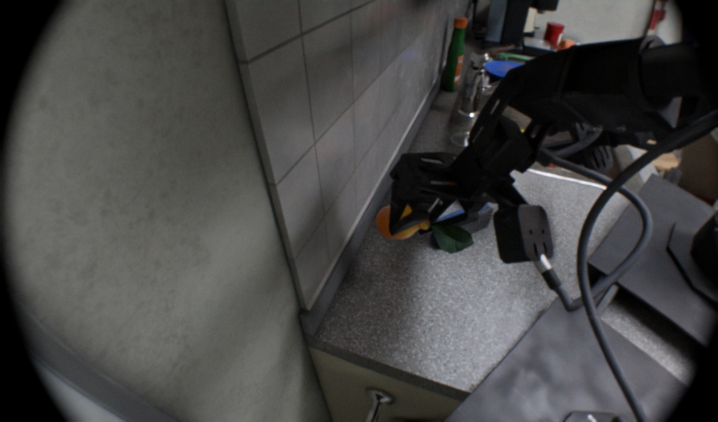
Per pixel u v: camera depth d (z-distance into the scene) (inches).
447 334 16.81
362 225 20.73
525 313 17.62
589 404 12.57
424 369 15.47
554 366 13.96
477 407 12.83
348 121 15.06
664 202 22.44
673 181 24.86
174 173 6.97
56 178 4.58
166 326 7.67
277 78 9.11
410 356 15.96
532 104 9.55
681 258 17.90
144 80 5.70
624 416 11.69
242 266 10.37
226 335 10.32
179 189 7.22
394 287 19.00
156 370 7.57
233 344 10.84
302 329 16.87
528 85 9.60
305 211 12.96
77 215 5.06
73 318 5.26
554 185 26.20
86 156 5.00
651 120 7.35
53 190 4.56
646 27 57.36
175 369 8.25
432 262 20.37
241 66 7.92
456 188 12.03
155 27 5.58
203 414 9.86
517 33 50.85
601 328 8.04
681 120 12.81
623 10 57.44
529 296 18.43
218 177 8.38
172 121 6.58
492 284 19.11
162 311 7.46
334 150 14.30
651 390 12.62
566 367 13.89
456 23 35.40
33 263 4.40
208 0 6.55
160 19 5.63
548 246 10.53
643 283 17.11
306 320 15.63
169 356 7.95
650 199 22.70
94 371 5.32
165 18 5.72
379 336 16.77
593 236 21.89
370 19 14.55
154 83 5.93
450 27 40.31
